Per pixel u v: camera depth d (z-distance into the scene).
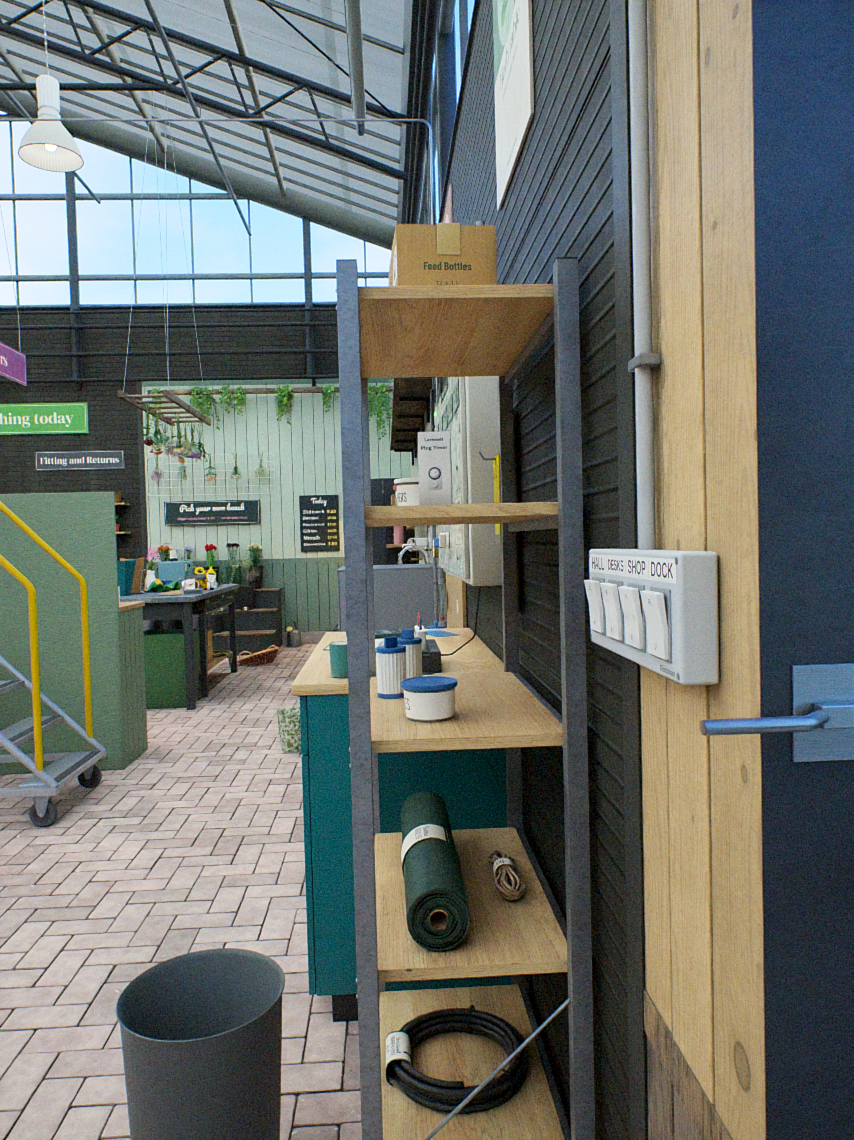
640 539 1.000
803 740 0.730
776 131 0.714
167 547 9.861
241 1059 1.403
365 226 9.963
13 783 4.393
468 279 1.528
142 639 5.008
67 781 3.780
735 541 0.786
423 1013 1.919
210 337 10.094
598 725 1.317
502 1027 1.787
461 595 3.440
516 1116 1.569
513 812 2.022
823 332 0.722
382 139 7.877
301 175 9.442
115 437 9.975
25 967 2.447
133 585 6.708
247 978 1.646
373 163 7.128
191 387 10.005
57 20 7.681
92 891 2.981
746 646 0.768
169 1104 1.372
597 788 1.335
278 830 3.562
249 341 10.121
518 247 1.940
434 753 2.105
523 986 2.027
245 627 9.554
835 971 0.742
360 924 1.323
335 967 2.110
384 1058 1.756
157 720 5.899
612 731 1.235
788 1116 0.744
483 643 2.796
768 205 0.716
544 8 1.574
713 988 0.880
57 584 4.548
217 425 10.036
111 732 4.590
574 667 1.328
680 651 0.826
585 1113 1.353
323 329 10.164
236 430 10.051
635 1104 1.159
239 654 8.393
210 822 3.688
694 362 0.874
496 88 2.149
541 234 1.663
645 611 0.899
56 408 9.913
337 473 10.133
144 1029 1.563
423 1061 1.742
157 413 6.723
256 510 10.052
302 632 10.173
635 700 1.106
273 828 3.590
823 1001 0.742
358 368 1.294
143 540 10.030
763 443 0.722
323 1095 1.846
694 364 0.874
